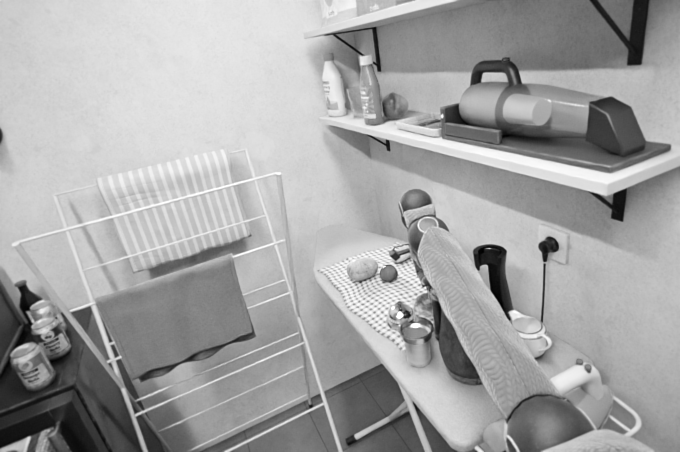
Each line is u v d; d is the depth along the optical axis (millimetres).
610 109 646
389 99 1240
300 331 1567
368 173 1801
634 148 645
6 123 1214
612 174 612
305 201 1709
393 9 926
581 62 802
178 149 1439
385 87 1500
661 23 662
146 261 1401
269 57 1481
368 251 1479
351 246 1543
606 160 636
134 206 1339
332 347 1999
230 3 1377
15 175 1260
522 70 933
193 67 1385
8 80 1188
